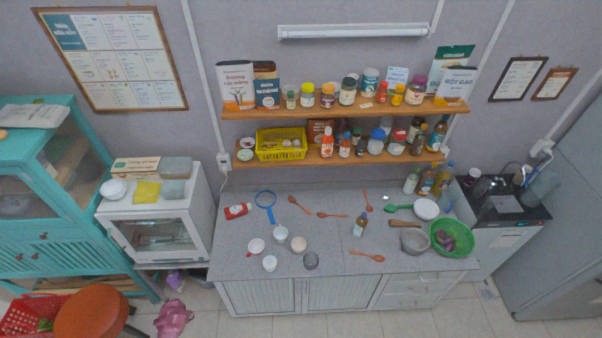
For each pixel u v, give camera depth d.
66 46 1.268
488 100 1.570
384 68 1.420
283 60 1.366
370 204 1.952
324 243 1.762
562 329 2.196
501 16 1.259
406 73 1.344
